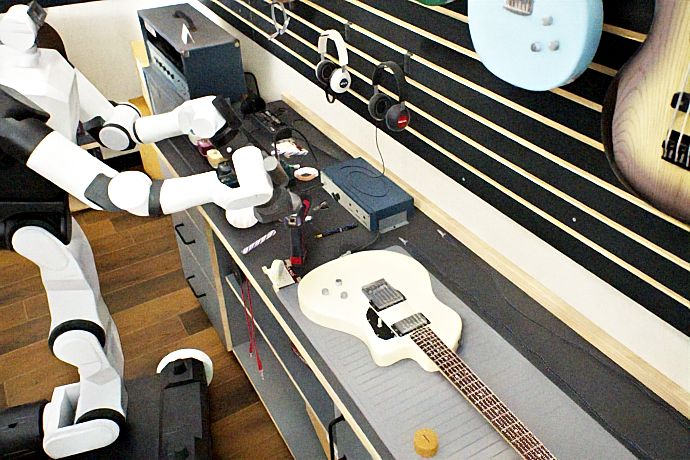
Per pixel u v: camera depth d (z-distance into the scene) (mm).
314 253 1877
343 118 2411
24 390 2580
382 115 1971
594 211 1445
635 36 1234
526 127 1530
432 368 1469
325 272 1723
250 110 2639
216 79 2744
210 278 2449
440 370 1422
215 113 1778
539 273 1680
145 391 2311
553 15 1203
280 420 2275
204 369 2401
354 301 1621
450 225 1924
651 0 1172
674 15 1009
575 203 1474
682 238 1259
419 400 1413
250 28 2929
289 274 1800
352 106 2276
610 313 1508
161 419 2185
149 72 3206
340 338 1578
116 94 3809
